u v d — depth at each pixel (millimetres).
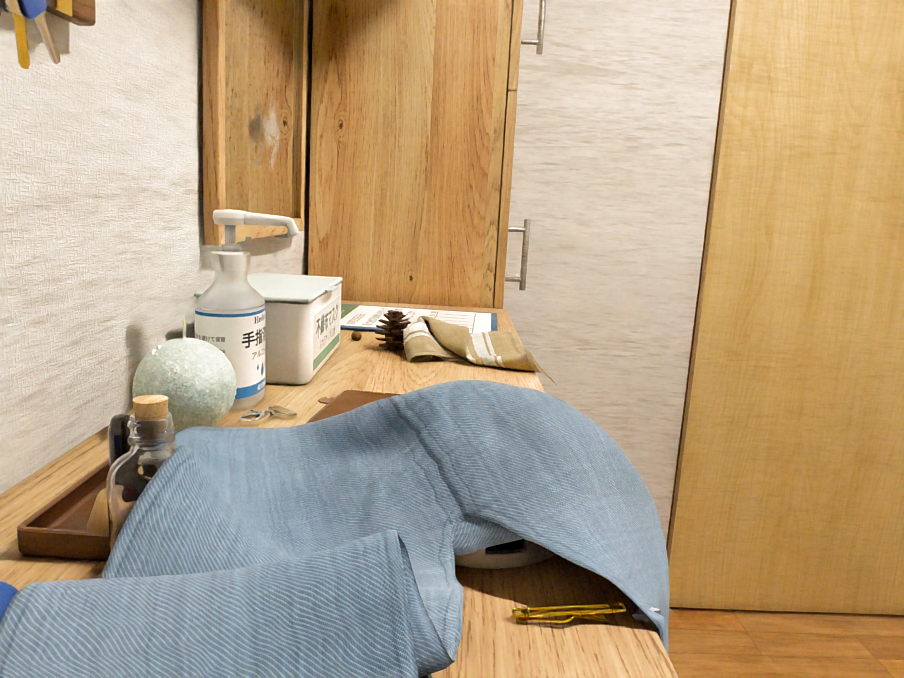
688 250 1804
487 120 1259
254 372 618
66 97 492
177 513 289
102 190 552
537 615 322
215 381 530
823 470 1875
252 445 468
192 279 758
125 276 600
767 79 1680
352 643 235
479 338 913
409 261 1308
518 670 289
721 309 1790
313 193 1284
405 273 1312
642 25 1698
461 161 1273
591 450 386
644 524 394
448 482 369
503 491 363
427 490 370
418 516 362
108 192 562
